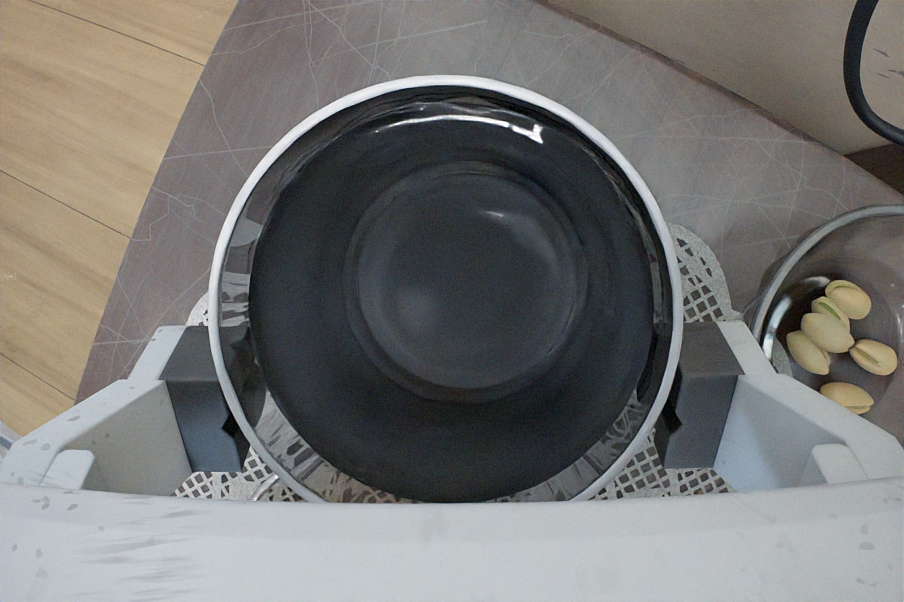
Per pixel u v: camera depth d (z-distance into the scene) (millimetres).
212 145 230
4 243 690
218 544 59
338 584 56
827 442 84
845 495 64
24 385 705
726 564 57
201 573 57
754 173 222
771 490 66
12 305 697
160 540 59
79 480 76
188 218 233
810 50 349
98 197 679
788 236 224
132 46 661
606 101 222
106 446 88
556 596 55
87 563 56
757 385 94
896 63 305
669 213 225
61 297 692
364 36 224
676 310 89
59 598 53
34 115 674
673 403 101
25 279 693
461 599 55
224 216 232
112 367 240
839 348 204
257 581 56
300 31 224
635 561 58
